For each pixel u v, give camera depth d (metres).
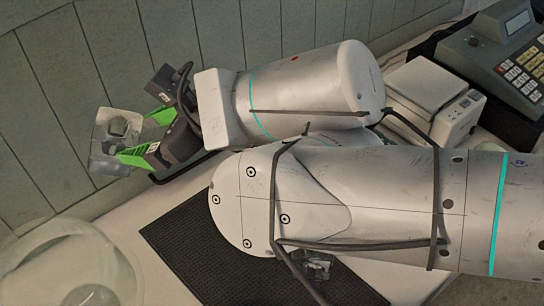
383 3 1.106
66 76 0.677
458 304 1.663
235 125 0.516
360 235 0.347
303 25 0.970
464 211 0.302
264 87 0.493
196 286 0.823
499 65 0.987
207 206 0.943
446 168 0.323
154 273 0.845
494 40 1.048
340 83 0.444
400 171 0.337
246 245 0.390
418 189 0.323
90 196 0.873
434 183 0.315
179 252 0.872
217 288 0.820
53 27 0.608
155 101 0.839
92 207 0.895
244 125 0.518
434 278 0.820
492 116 1.023
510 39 1.046
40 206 0.802
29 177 0.746
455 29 1.189
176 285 0.828
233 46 0.879
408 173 0.333
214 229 0.906
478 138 1.051
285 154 0.384
